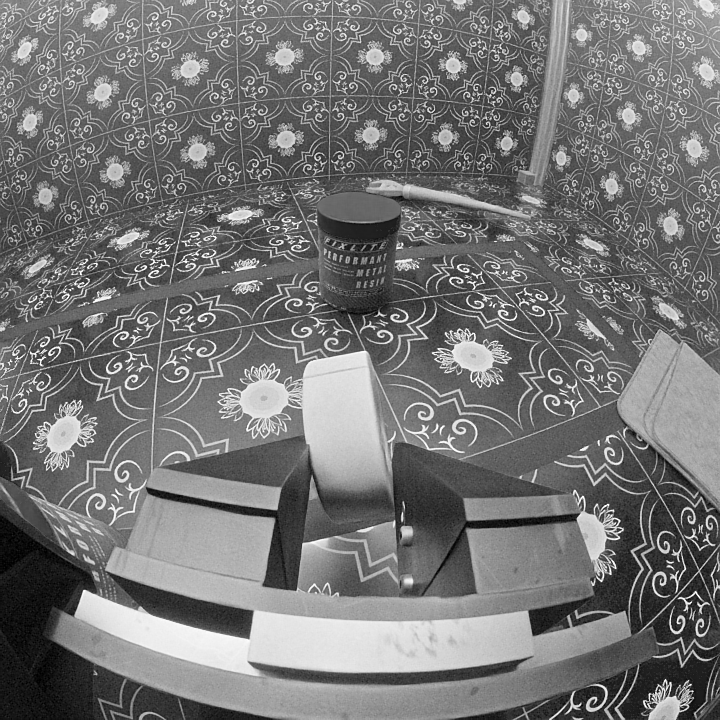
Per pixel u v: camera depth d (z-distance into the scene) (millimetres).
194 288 389
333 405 129
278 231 488
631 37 340
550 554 56
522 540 59
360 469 123
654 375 311
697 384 297
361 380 133
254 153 572
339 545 208
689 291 445
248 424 268
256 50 442
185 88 450
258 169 595
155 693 125
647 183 470
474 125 634
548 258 475
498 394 297
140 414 267
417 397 292
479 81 565
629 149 480
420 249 462
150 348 320
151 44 371
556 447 259
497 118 630
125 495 217
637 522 207
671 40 263
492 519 61
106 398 275
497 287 410
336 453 124
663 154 411
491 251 473
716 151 302
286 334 339
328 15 425
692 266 427
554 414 282
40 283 409
